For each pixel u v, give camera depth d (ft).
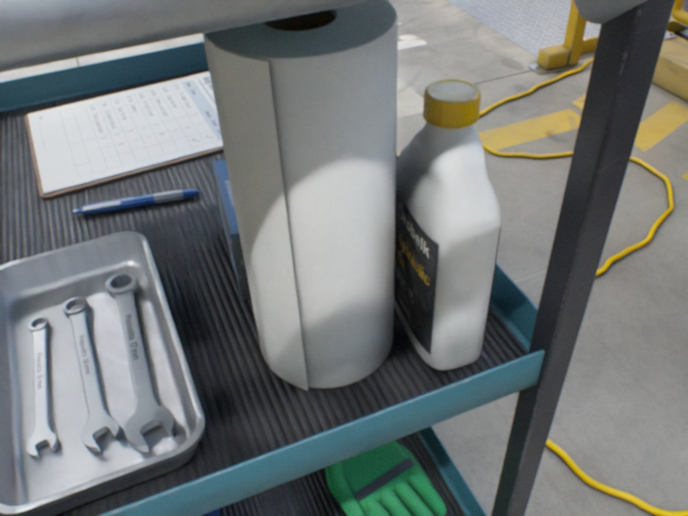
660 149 5.656
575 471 3.333
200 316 1.927
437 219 1.425
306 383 1.682
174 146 2.643
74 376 1.763
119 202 2.326
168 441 1.596
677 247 4.664
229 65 1.158
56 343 1.858
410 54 7.343
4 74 7.387
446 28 7.878
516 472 1.968
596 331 4.087
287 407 1.667
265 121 1.190
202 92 3.003
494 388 1.624
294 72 1.124
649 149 5.662
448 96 1.355
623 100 1.149
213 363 1.788
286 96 1.155
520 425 1.853
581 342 4.024
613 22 1.093
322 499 2.719
